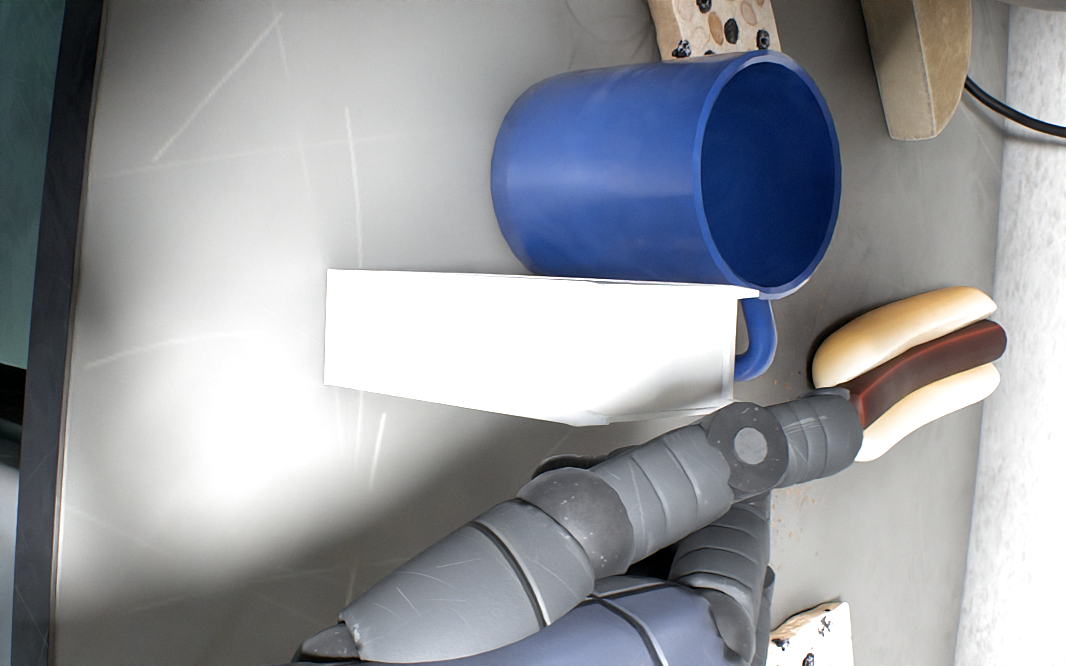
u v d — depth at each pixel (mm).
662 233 396
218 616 385
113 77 352
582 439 491
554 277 417
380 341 387
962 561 715
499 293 347
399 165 423
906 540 667
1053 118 701
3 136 489
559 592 193
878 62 613
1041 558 689
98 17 349
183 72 367
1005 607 703
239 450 388
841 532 622
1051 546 685
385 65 417
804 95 423
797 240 436
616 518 205
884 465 646
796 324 583
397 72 420
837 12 594
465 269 445
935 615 697
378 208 418
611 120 408
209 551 382
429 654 181
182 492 375
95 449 355
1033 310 705
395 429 429
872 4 600
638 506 209
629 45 496
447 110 436
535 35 461
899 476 657
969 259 696
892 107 620
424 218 432
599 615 193
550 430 479
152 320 365
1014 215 717
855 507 629
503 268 458
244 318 386
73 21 363
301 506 405
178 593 376
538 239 439
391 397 427
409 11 422
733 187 464
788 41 567
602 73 433
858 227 615
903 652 675
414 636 183
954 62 620
